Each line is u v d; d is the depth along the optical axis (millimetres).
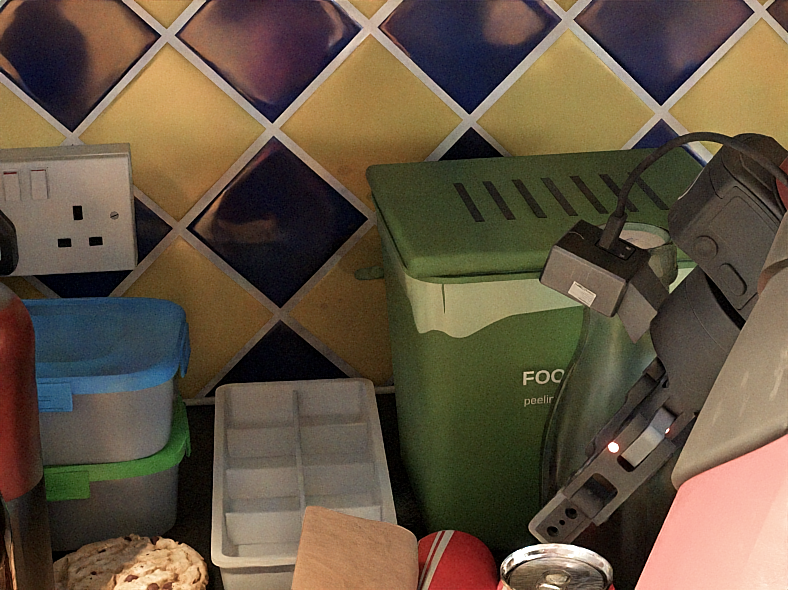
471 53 1320
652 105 1352
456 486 1148
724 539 377
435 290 1090
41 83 1291
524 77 1332
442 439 1136
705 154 1371
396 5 1302
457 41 1316
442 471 1147
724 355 856
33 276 1344
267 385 1355
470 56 1321
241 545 1182
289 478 1239
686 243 852
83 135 1309
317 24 1299
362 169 1343
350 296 1378
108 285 1352
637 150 1273
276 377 1395
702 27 1334
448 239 1104
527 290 1093
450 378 1115
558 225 1125
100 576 1118
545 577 864
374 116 1329
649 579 399
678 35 1334
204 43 1295
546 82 1335
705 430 402
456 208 1159
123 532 1185
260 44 1300
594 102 1345
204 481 1275
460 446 1135
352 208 1353
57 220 1294
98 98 1300
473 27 1314
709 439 397
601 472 870
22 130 1302
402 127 1335
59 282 1347
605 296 890
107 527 1211
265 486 1240
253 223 1348
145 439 1196
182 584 1112
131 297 1253
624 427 864
